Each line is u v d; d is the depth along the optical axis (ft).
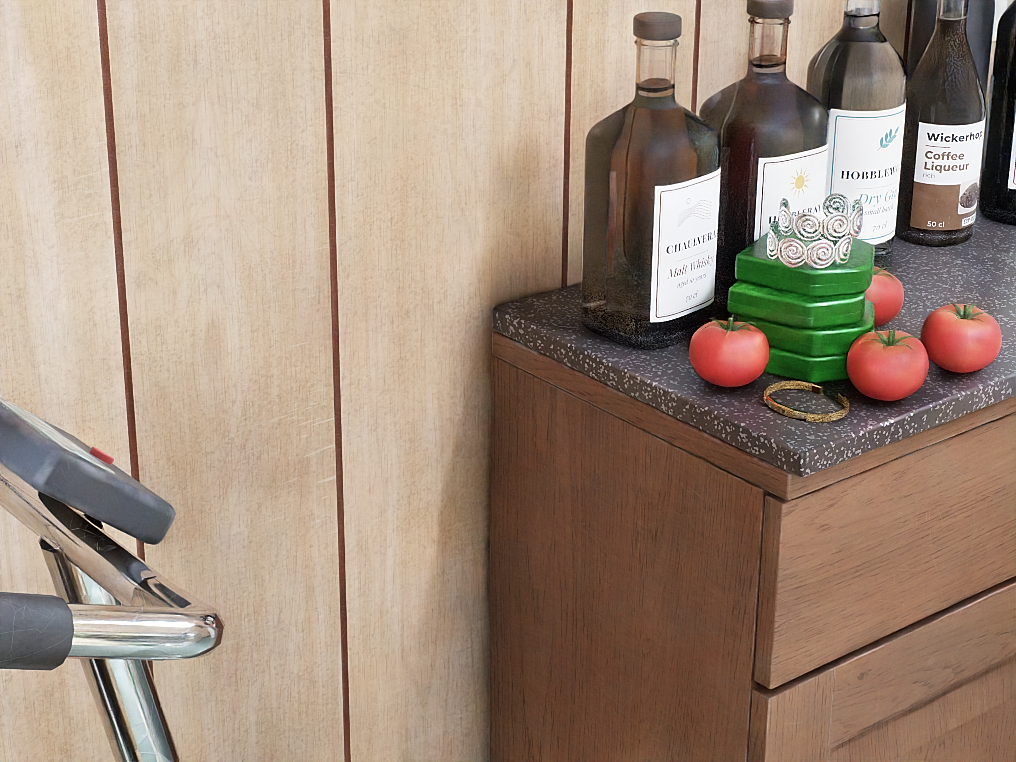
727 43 5.705
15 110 4.407
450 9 5.058
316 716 5.539
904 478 4.969
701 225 5.078
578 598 5.418
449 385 5.458
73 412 4.744
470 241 5.342
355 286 5.149
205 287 4.864
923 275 5.651
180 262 4.797
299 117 4.878
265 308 4.995
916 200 5.817
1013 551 5.383
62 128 4.491
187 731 5.270
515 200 5.395
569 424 5.259
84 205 4.588
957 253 5.817
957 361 4.946
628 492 5.135
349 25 4.884
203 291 4.864
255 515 5.183
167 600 3.234
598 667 5.423
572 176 5.496
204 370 4.940
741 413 4.794
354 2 4.871
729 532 4.866
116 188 4.630
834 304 4.896
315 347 5.131
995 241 5.913
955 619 5.313
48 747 5.006
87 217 4.602
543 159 5.411
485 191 5.320
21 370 4.621
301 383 5.140
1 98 4.377
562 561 5.433
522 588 5.614
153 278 4.764
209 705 5.288
